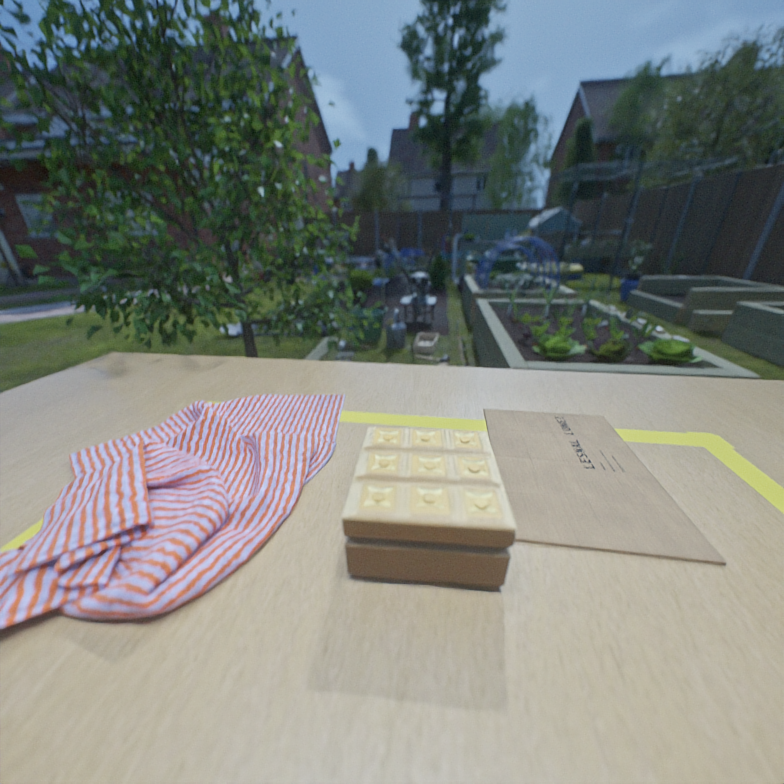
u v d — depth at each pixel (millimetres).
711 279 4775
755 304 3121
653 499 410
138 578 291
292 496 413
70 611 291
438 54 13098
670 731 224
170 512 370
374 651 270
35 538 338
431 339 3559
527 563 339
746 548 351
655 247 6591
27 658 269
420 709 237
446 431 405
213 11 1671
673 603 301
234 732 227
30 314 5389
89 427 593
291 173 1414
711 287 4818
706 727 226
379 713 235
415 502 299
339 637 280
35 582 298
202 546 341
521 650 269
